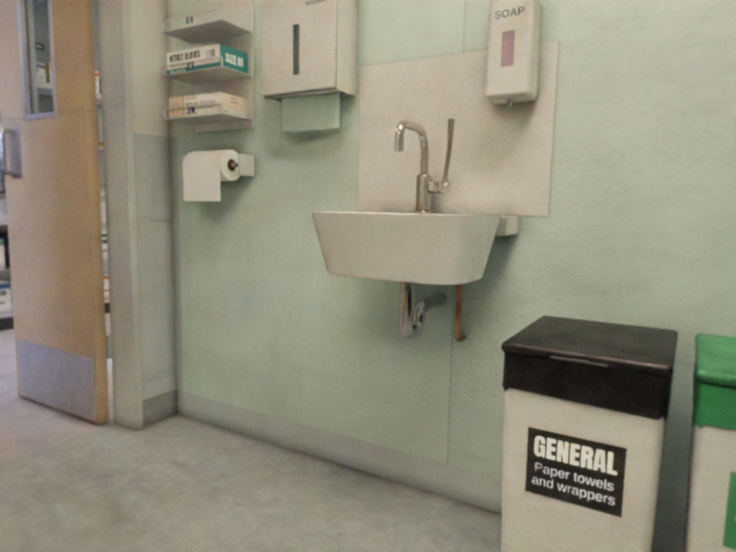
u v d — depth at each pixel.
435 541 1.365
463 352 1.508
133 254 1.928
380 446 1.680
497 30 1.284
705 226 1.188
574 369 0.970
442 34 1.452
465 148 1.444
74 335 2.050
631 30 1.225
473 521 1.456
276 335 1.854
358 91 1.600
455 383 1.529
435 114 1.478
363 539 1.367
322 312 1.745
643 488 0.936
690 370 1.229
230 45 1.829
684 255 1.214
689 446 1.245
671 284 1.232
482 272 1.252
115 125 1.895
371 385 1.675
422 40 1.483
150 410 2.048
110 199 1.948
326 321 1.740
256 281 1.878
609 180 1.277
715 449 0.873
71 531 1.378
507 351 1.025
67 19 1.887
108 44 1.872
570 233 1.333
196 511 1.478
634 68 1.229
